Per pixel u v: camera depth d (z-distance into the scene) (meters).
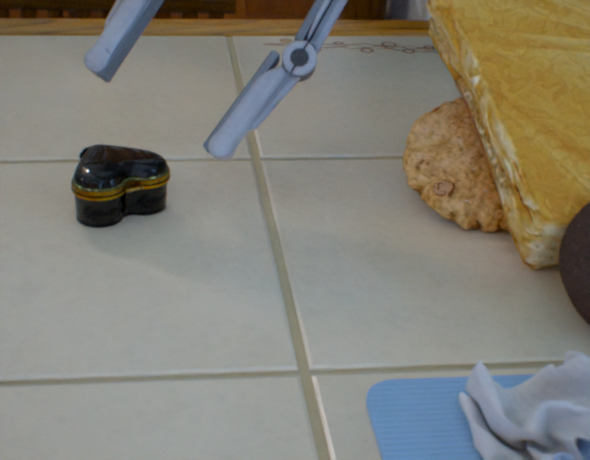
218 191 0.621
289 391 0.472
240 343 0.499
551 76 0.571
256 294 0.534
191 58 0.789
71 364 0.481
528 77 0.569
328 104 0.731
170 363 0.485
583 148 0.551
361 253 0.571
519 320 0.525
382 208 0.613
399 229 0.594
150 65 0.774
